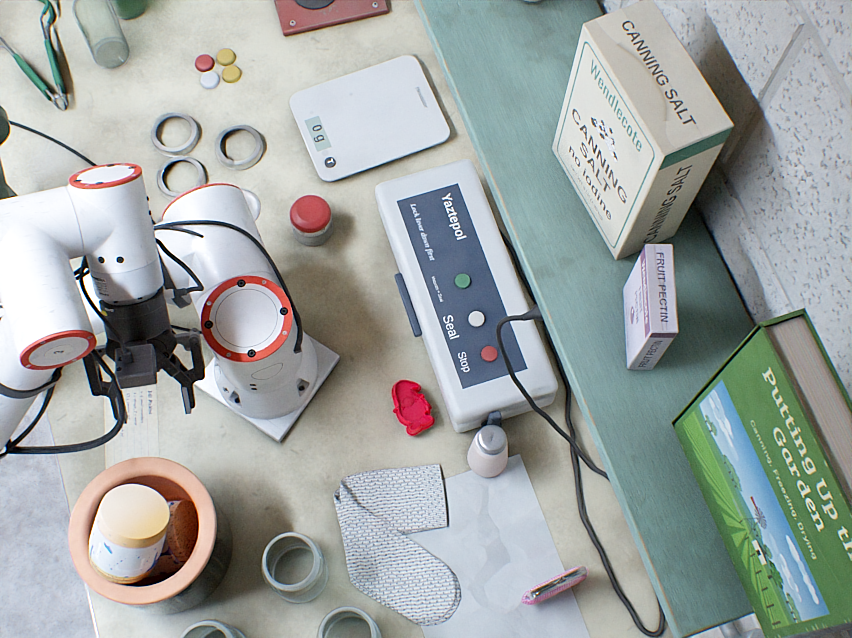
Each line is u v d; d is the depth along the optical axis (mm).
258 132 1707
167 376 1567
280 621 1447
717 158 919
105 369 1238
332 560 1475
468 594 1458
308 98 1708
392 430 1538
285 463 1522
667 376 917
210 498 1341
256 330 1351
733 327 933
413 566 1464
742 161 869
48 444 2432
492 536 1485
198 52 1759
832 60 707
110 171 1194
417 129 1689
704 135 782
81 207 1156
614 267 952
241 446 1530
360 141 1681
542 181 982
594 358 923
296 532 1488
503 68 1024
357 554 1459
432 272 1527
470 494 1506
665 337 841
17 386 1178
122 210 1169
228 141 1702
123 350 1170
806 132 760
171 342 1271
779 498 732
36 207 1142
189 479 1348
